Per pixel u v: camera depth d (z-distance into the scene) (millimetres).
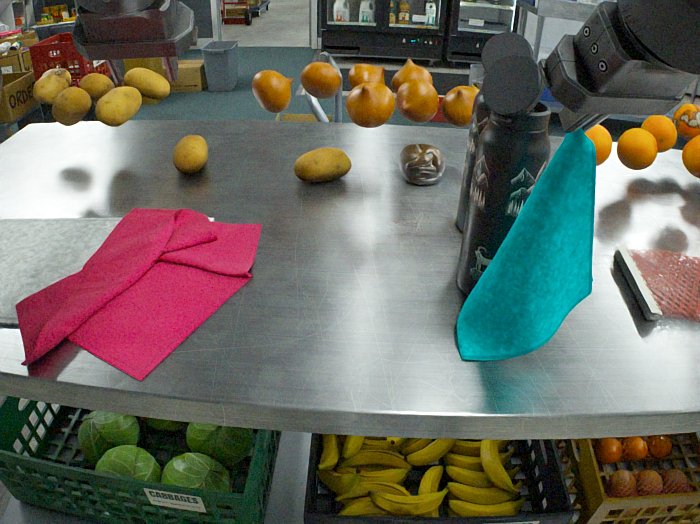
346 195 809
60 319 525
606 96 322
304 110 3836
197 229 690
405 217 757
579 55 325
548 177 432
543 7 3085
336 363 513
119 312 557
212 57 4051
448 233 722
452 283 626
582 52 321
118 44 436
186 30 449
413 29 4767
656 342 538
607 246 706
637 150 804
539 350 531
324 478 1014
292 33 6518
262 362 511
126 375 487
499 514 938
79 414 1186
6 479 910
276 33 6520
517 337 501
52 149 969
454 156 951
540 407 466
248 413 473
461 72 4985
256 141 990
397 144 991
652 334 549
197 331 545
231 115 3732
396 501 929
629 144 812
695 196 862
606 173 921
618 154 841
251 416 476
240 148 961
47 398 489
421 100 787
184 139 870
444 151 969
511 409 465
